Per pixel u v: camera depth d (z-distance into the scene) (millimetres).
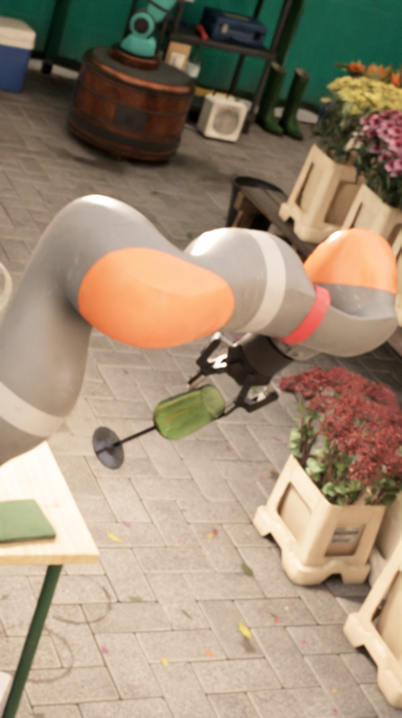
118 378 4144
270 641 3139
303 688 3017
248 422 4146
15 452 1501
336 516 3334
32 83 6946
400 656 3119
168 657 2965
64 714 2698
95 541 3290
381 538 3537
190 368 4376
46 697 2725
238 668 3010
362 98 4613
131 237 1405
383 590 3157
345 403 3287
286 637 3173
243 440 4026
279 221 4965
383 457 3448
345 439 3201
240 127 7042
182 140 6840
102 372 4148
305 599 3347
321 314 1594
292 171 6951
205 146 6875
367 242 1668
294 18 7091
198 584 3260
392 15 7918
